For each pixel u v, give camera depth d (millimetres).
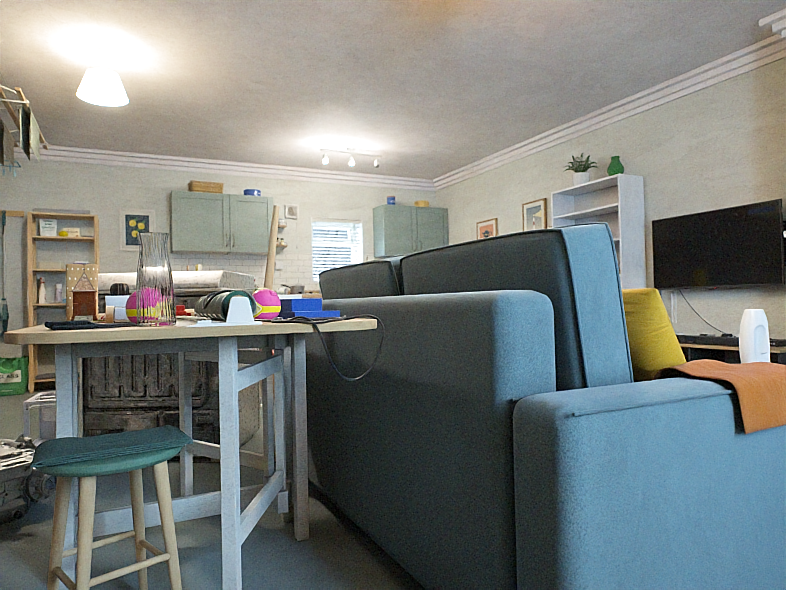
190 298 2778
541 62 3934
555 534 941
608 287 1210
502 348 1083
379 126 5266
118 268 5937
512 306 1088
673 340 1303
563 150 5462
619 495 960
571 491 926
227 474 1302
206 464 2739
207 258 6342
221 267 6408
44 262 5405
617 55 3849
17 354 5519
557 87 4403
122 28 3325
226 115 4869
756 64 3774
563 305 1186
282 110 4777
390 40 3554
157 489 1315
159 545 1811
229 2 3069
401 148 6028
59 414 1530
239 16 3219
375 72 4039
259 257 6604
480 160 6548
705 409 1068
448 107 4797
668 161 4415
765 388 1127
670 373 1285
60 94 4313
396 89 4368
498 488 1088
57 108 4609
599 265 1201
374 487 1618
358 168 6868
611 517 950
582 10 3240
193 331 1132
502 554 1082
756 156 3803
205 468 2670
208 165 6321
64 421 1535
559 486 935
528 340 1096
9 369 5202
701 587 1048
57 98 4393
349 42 3568
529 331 1097
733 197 3949
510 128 5419
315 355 2102
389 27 3387
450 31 3454
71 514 1536
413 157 6411
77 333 1041
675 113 4354
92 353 1655
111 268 5907
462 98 4593
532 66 3997
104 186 5898
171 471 2634
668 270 4284
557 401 978
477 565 1147
